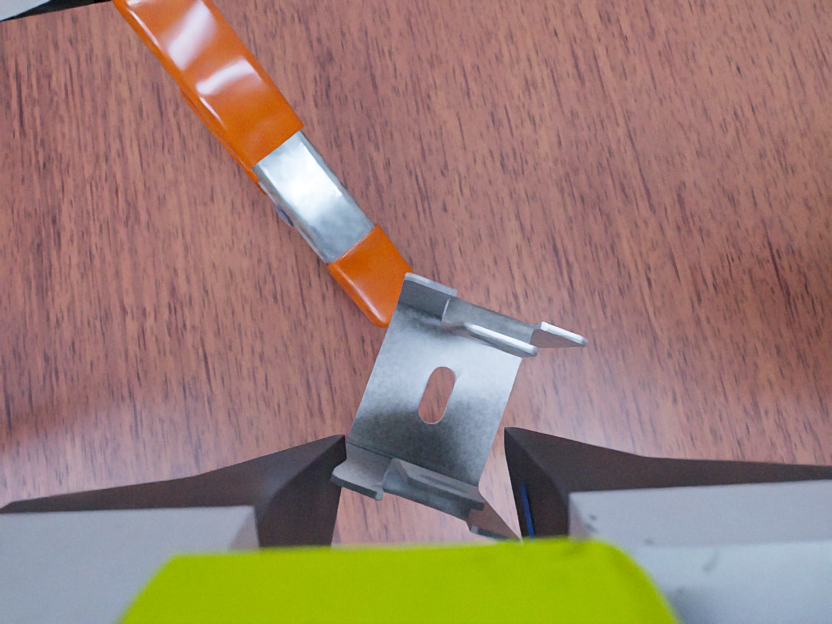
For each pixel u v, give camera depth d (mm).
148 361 256
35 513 70
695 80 273
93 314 260
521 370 253
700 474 70
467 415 158
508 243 262
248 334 257
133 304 260
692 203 264
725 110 271
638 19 279
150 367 256
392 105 273
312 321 258
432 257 261
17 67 279
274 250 263
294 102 274
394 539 243
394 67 276
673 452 247
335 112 273
